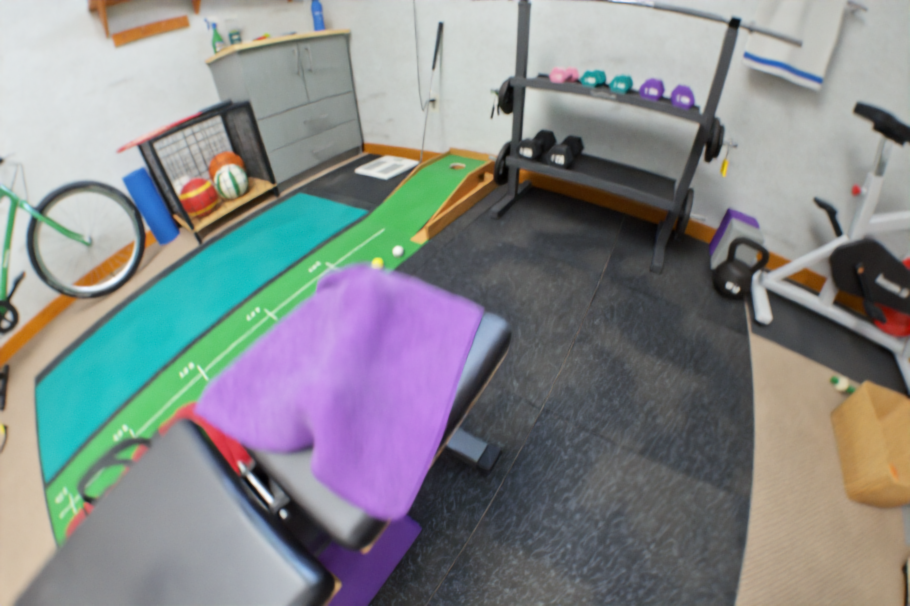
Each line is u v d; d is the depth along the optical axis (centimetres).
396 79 167.0
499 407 76.6
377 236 131.7
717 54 83.2
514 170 139.3
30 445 52.7
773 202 103.2
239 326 95.3
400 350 35.0
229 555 19.2
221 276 115.4
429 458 27.7
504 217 142.4
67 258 100.4
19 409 60.5
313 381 26.1
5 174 59.5
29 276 83.0
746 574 42.2
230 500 22.8
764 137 91.2
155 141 98.2
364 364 30.8
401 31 143.6
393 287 37.4
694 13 64.3
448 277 112.2
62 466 51.5
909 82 40.5
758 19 62.3
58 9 48.2
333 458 23.5
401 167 184.3
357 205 154.6
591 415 74.0
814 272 105.0
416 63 153.8
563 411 75.2
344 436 24.6
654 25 89.3
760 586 39.4
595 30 102.5
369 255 121.9
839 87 61.0
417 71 157.1
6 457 46.2
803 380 75.3
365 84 179.7
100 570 14.7
